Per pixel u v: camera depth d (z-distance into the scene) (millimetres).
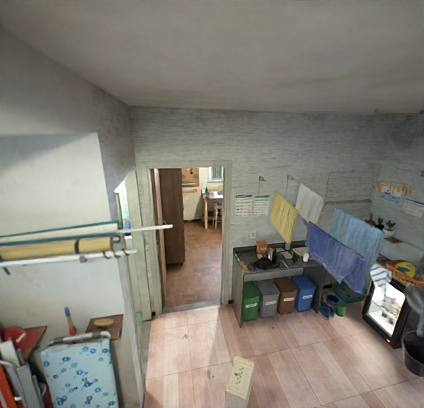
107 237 1199
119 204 1562
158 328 2911
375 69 852
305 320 3070
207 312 3181
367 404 2125
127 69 910
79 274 1446
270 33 558
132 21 509
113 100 1610
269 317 3104
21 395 1244
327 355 2590
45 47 681
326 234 1620
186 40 610
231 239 3008
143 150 2408
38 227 1301
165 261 3949
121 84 1210
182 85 1209
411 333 2614
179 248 4126
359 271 1364
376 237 1647
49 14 484
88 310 1542
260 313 3105
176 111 2360
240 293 2809
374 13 458
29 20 513
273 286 3095
